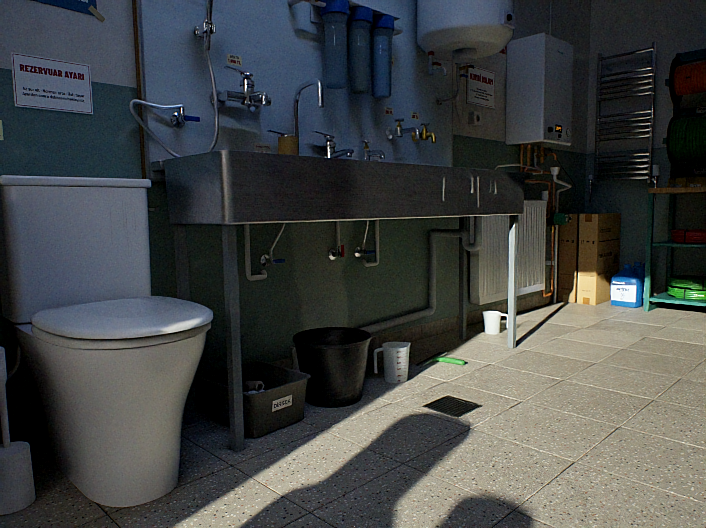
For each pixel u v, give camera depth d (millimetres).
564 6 3810
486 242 3116
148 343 1161
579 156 4137
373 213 1870
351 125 2369
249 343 2129
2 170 1513
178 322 1196
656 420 1758
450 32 2346
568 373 2266
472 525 1193
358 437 1663
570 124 3431
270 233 2166
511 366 2378
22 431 1586
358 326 2554
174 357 1222
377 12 2268
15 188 1375
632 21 3915
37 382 1453
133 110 1701
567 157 3994
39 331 1253
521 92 3253
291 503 1294
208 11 1768
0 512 1261
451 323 3080
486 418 1797
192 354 1267
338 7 2104
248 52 1983
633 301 3680
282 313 2234
